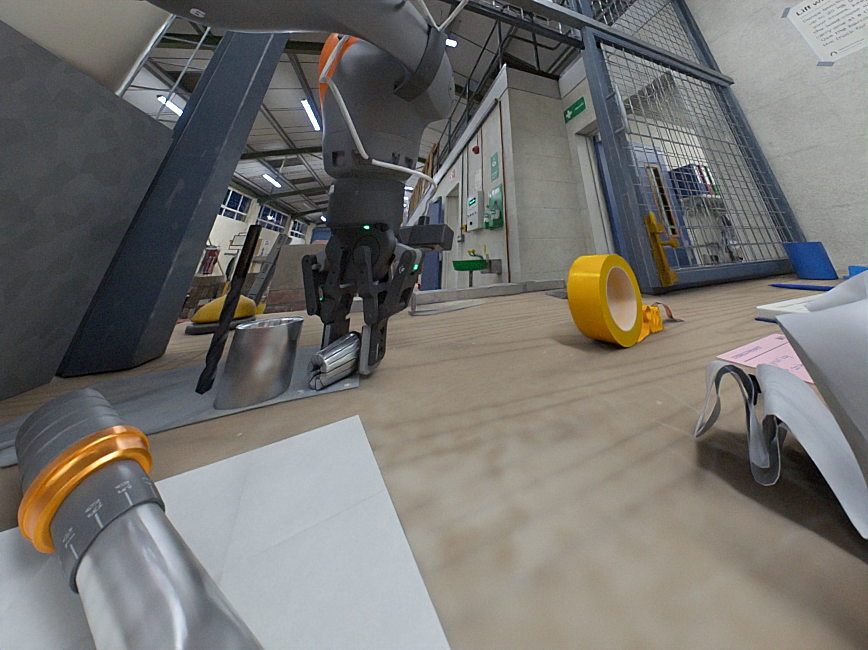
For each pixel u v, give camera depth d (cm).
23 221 19.7
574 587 7.4
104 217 25.6
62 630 6.6
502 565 8.1
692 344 26.2
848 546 8.0
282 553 8.5
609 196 206.4
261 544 8.8
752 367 20.5
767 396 10.9
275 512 10.0
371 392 19.4
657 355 23.9
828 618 6.5
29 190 19.8
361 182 24.6
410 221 1005.3
